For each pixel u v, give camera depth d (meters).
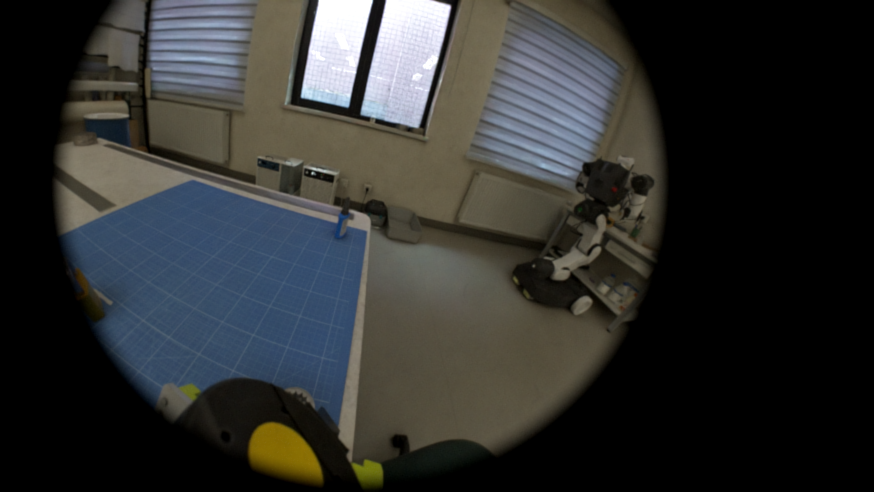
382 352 0.825
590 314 1.150
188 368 0.150
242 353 0.188
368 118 2.003
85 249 0.206
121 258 0.229
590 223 1.188
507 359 0.824
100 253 0.216
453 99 1.750
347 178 2.115
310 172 1.771
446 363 0.802
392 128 1.866
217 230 0.377
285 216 0.497
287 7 1.570
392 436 0.492
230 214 0.441
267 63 1.769
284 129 1.989
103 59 1.349
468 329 1.011
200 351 0.172
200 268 0.280
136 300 0.188
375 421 0.538
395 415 0.566
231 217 0.431
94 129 1.045
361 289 0.339
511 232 2.036
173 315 0.196
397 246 1.723
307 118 1.932
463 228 2.193
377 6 1.606
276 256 0.361
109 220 0.282
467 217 2.022
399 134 1.912
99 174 0.401
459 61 1.626
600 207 1.043
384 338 0.899
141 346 0.145
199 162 2.199
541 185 1.940
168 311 0.197
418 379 0.717
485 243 2.103
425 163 1.987
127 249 0.249
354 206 2.209
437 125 1.848
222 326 0.210
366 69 1.840
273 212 0.500
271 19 1.616
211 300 0.238
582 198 1.934
